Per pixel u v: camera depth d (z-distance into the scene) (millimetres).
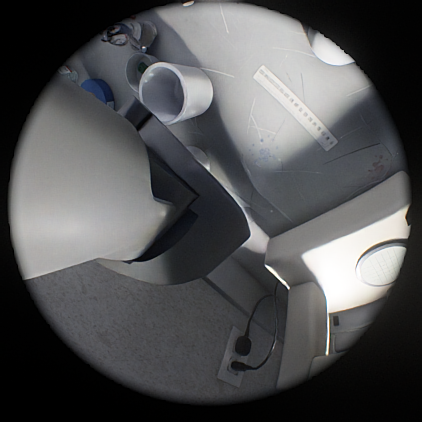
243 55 235
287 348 236
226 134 310
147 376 245
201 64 262
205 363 312
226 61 248
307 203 320
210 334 352
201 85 230
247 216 388
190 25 234
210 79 270
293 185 313
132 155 56
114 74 322
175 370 275
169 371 269
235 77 256
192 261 120
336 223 260
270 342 434
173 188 80
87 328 234
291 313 280
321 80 216
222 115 295
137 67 294
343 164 262
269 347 423
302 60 212
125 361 240
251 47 226
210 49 246
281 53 217
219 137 318
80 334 223
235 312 419
